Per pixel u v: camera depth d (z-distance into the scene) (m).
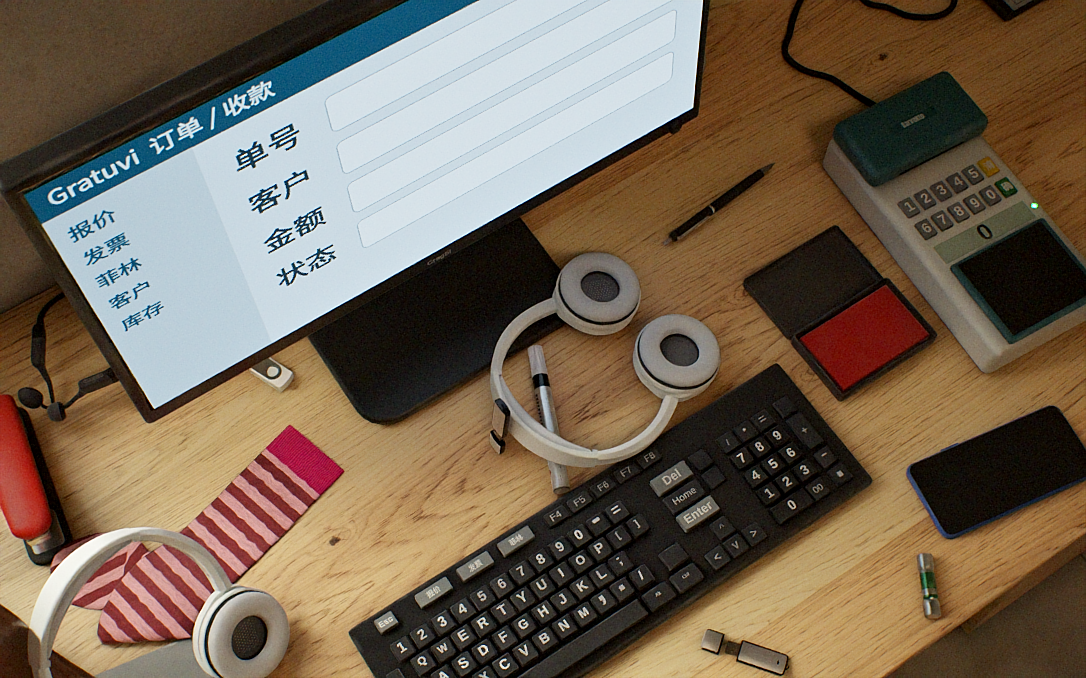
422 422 1.238
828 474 1.204
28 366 1.258
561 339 1.274
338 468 1.216
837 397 1.245
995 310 1.226
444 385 1.240
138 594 1.160
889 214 1.278
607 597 1.150
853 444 1.233
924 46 1.420
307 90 0.924
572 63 1.073
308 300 1.108
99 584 1.170
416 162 1.053
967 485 1.208
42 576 1.175
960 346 1.275
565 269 1.257
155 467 1.218
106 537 1.044
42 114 1.115
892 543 1.194
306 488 1.208
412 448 1.227
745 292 1.297
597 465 1.222
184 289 1.007
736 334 1.278
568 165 1.180
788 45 1.415
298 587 1.173
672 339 1.249
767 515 1.189
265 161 0.953
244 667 1.102
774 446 1.210
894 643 1.158
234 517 1.196
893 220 1.276
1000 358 1.227
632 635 1.144
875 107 1.297
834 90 1.395
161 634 1.144
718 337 1.277
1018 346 1.226
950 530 1.190
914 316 1.279
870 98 1.392
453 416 1.241
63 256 0.909
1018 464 1.217
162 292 0.995
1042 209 1.281
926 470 1.214
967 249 1.260
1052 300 1.230
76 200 0.878
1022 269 1.243
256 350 1.119
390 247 1.119
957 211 1.273
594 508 1.191
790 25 1.422
